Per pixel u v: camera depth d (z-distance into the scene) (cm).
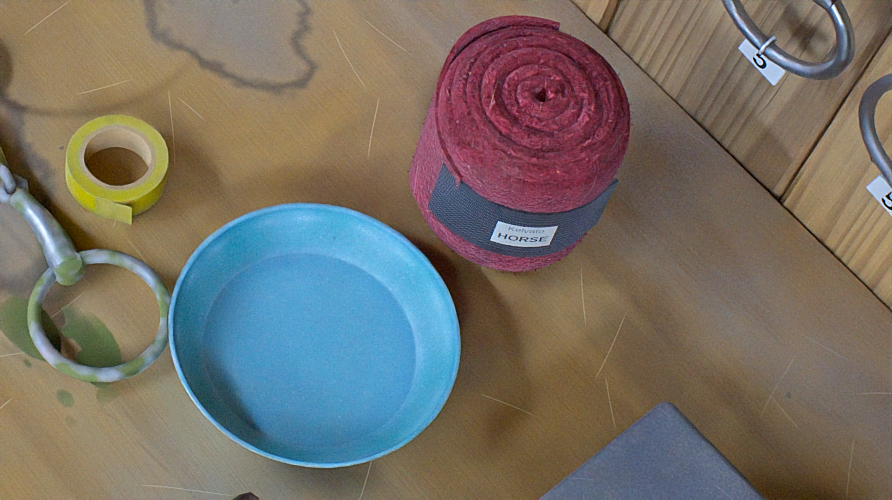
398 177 103.6
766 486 94.6
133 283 99.0
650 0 105.1
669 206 103.5
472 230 96.7
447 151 94.5
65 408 94.9
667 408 89.2
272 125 105.0
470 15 110.0
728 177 104.8
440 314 97.0
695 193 104.0
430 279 97.8
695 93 105.9
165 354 96.8
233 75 106.7
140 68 106.7
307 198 102.5
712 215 103.3
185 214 101.5
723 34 101.3
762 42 93.4
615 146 93.0
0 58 106.5
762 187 104.5
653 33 106.3
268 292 98.7
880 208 97.6
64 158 103.1
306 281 99.1
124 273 99.3
